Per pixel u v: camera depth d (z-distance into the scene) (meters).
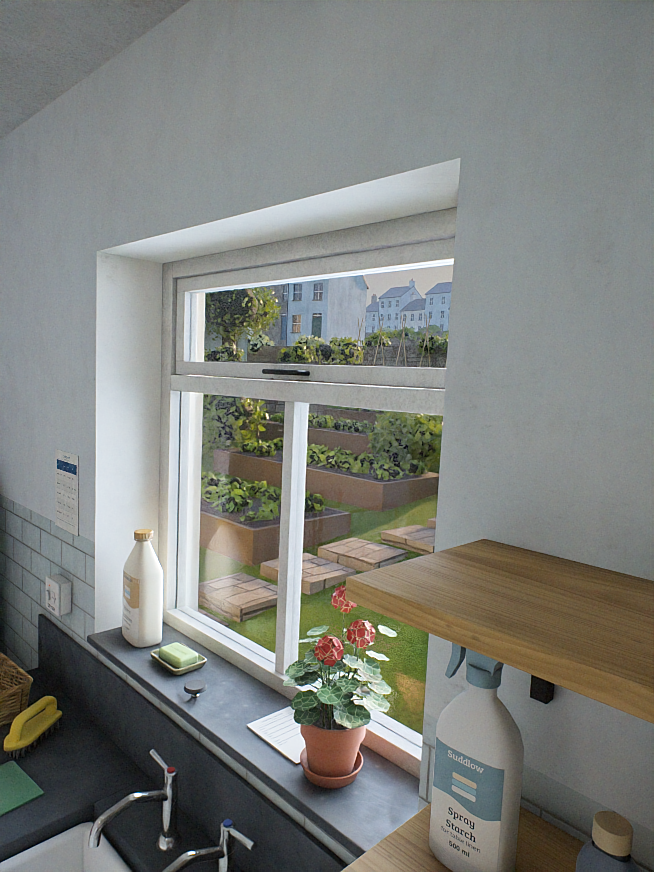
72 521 1.606
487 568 0.614
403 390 1.028
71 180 1.527
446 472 0.770
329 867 0.939
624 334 0.613
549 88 0.657
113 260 1.475
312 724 1.036
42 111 1.636
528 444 0.690
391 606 0.530
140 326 1.541
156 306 1.566
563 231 0.652
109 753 1.419
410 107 0.786
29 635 1.883
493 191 0.708
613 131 0.612
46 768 1.358
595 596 0.547
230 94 1.053
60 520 1.664
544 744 0.692
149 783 1.323
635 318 0.605
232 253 1.350
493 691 0.595
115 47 1.303
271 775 1.029
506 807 0.580
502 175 0.699
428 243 0.994
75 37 1.272
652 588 0.577
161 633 1.501
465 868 0.602
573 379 0.651
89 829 1.217
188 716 1.200
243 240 1.250
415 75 0.779
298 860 0.991
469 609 0.501
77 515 1.582
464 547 0.689
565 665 0.421
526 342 0.687
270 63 0.976
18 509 1.908
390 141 0.811
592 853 0.526
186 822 1.214
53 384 1.667
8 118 1.710
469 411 0.743
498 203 0.704
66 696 1.653
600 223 0.625
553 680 0.428
